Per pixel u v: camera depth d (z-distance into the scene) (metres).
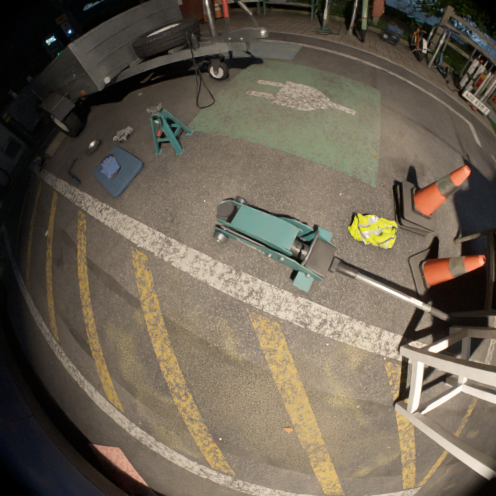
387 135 0.843
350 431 0.495
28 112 1.171
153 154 0.932
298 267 0.600
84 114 1.326
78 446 0.476
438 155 0.788
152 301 0.716
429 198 0.534
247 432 0.542
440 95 0.998
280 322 0.658
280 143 0.862
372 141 0.834
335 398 0.553
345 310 0.644
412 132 0.846
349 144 0.835
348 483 0.382
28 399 0.372
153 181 0.876
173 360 0.646
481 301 0.536
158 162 0.909
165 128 0.778
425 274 0.596
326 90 0.978
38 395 0.578
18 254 0.924
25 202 1.100
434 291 0.595
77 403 0.584
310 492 0.393
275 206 0.775
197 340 0.663
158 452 0.512
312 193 0.777
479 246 0.613
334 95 0.958
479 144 0.802
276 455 0.496
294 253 0.628
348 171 0.792
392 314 0.615
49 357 0.667
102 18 5.565
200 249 0.756
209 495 0.418
